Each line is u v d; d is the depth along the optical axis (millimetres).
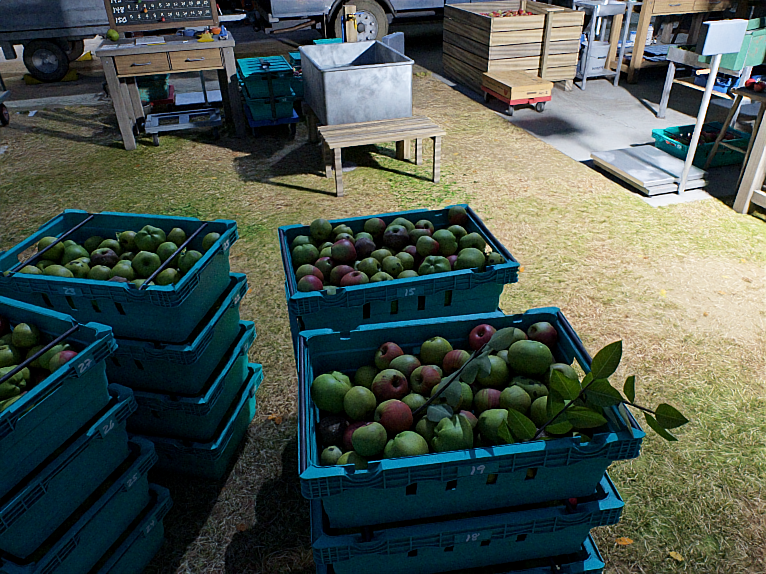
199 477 1855
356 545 1030
